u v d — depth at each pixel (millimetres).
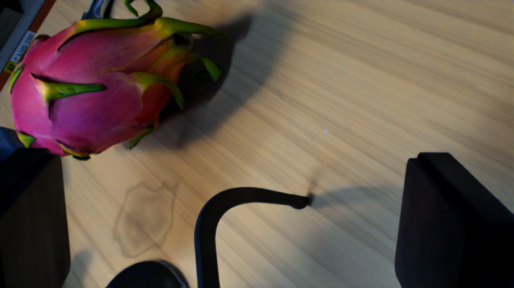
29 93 333
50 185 125
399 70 277
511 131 235
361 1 305
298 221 288
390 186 262
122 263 365
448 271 106
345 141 285
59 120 334
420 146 258
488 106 244
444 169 120
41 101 328
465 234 99
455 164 123
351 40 301
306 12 328
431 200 116
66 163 442
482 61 252
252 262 299
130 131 346
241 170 324
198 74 355
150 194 368
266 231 299
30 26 1666
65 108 328
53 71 325
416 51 274
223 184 329
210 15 383
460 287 102
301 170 297
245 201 264
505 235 97
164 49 329
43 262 121
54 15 530
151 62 328
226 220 319
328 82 303
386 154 268
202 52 377
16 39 1664
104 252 380
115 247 374
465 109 250
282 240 291
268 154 314
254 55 345
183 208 344
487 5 258
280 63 329
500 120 239
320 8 322
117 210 384
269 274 290
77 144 346
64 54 324
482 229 98
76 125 334
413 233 128
